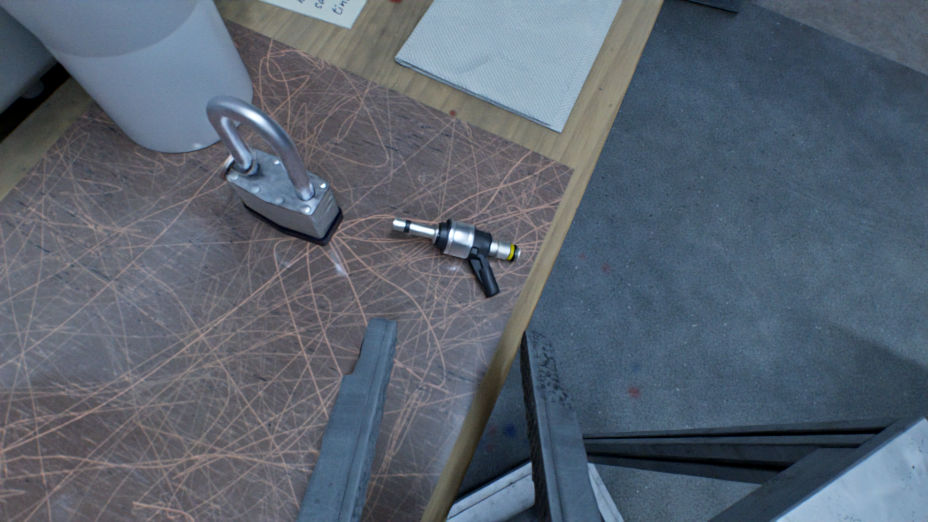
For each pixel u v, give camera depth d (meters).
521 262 0.283
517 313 0.273
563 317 1.218
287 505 0.230
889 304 1.303
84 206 0.274
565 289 1.244
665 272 1.283
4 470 0.226
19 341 0.246
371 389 0.164
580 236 1.300
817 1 1.697
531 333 0.196
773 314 1.266
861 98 1.554
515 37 0.338
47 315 0.252
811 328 1.261
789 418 1.174
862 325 1.275
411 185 0.295
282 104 0.308
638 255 1.294
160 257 0.267
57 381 0.241
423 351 0.261
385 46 0.332
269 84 0.313
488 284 0.266
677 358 1.204
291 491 0.233
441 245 0.267
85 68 0.225
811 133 1.487
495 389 0.258
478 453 1.091
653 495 1.089
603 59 0.343
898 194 1.433
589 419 1.136
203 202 0.281
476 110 0.319
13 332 0.247
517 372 1.161
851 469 0.287
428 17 0.336
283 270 0.270
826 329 1.263
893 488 0.285
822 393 1.202
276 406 0.245
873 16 1.695
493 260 0.282
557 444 0.149
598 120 0.324
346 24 0.334
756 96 1.520
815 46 1.619
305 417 0.245
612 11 0.358
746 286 1.288
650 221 1.333
